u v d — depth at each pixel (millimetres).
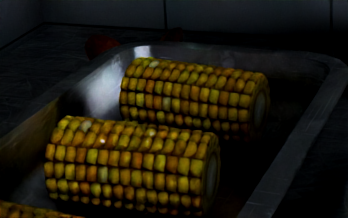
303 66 524
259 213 345
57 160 424
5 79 659
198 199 393
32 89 631
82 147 423
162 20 740
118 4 758
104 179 411
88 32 760
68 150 421
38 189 465
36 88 632
